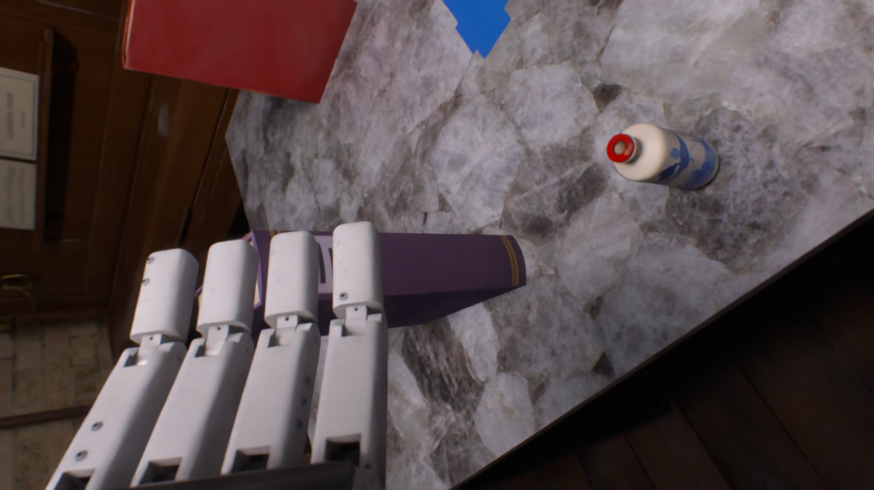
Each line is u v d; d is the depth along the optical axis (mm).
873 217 793
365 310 146
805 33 249
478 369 427
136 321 149
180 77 553
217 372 133
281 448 112
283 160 745
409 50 504
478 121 428
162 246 1256
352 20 591
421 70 489
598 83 339
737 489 944
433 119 475
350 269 151
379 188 545
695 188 290
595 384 340
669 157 241
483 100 423
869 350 796
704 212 286
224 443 126
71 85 1113
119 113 1203
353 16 590
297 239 159
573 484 1227
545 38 373
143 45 513
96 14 1015
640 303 316
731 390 954
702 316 287
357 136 581
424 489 483
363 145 571
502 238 387
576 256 352
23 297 1564
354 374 126
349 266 152
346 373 127
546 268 372
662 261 305
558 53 364
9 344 1656
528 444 790
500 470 734
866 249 800
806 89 248
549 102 370
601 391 345
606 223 334
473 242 365
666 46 303
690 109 292
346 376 126
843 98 237
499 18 409
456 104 450
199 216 1218
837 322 829
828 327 838
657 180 252
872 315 794
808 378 859
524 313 388
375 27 553
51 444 1550
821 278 846
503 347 405
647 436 1082
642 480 1090
